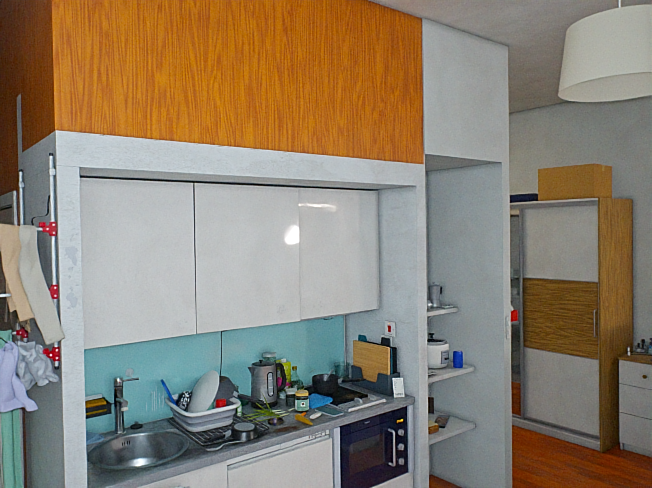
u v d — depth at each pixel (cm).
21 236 188.5
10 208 272.6
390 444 306.4
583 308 464.4
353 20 282.4
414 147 311.2
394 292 326.5
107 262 235.7
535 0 292.3
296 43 260.2
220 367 300.9
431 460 416.6
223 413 266.6
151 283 247.7
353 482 289.5
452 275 396.6
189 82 226.9
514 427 511.9
